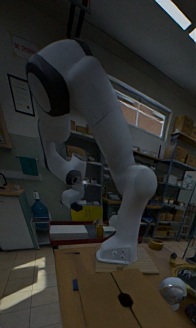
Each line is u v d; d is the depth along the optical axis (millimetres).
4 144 1506
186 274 603
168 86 1982
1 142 1517
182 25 1125
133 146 2216
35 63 248
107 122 323
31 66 251
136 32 1318
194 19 942
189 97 2177
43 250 2274
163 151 2631
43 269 1843
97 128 336
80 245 2648
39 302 1379
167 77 1867
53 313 1302
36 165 1885
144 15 1146
